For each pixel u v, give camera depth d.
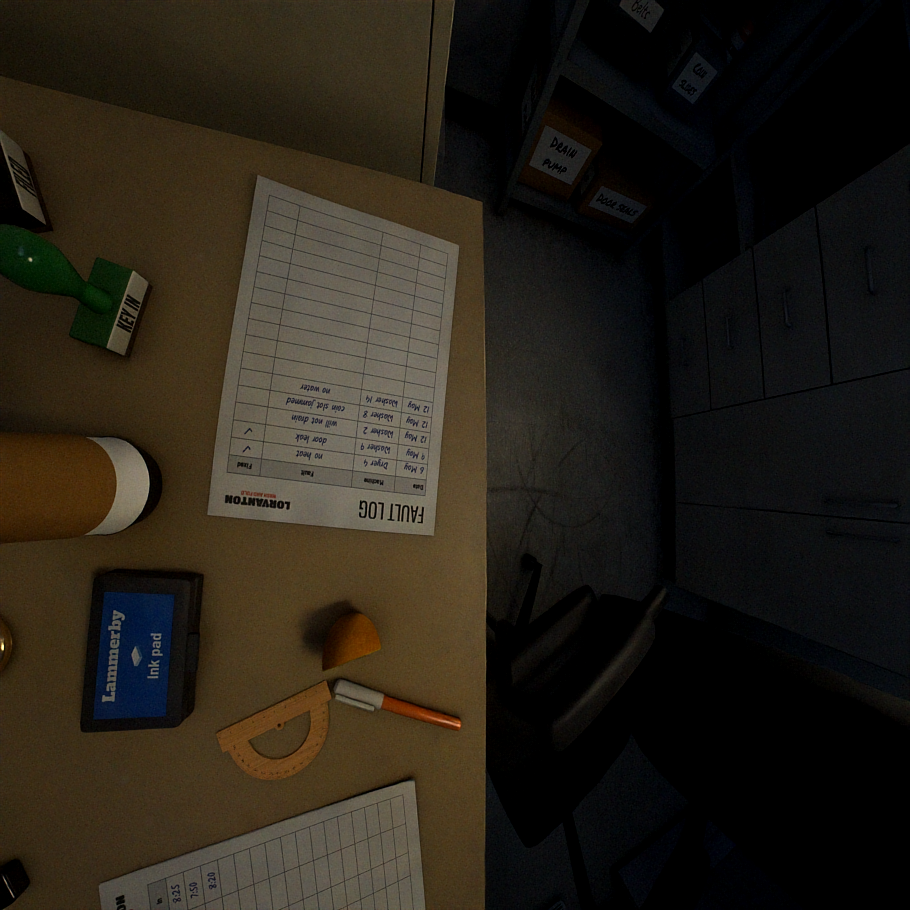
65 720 0.159
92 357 0.170
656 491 1.368
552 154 0.909
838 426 0.725
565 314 1.208
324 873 0.206
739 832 0.429
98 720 0.154
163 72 0.187
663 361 1.392
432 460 0.248
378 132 0.240
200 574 0.187
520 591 1.092
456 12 0.774
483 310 0.270
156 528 0.180
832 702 0.279
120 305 0.164
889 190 0.615
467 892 0.246
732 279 1.001
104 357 0.172
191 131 0.192
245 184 0.204
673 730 0.517
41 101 0.162
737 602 0.990
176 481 0.186
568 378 1.199
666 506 1.382
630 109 0.737
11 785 0.148
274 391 0.208
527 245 1.157
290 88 0.204
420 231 0.252
